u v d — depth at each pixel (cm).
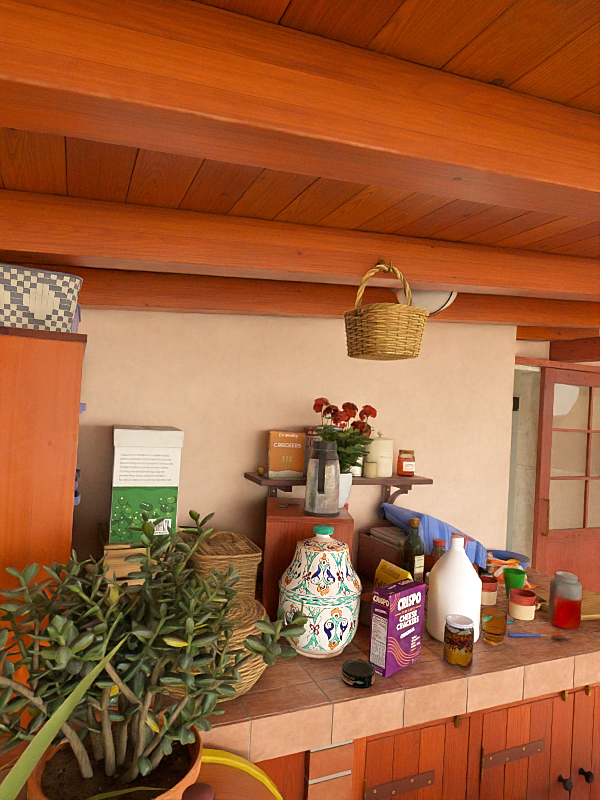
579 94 73.3
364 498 221.9
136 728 87.3
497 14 57.1
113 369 180.9
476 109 68.8
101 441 179.5
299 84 58.6
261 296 188.8
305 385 210.4
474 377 245.5
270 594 163.3
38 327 109.2
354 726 121.9
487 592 188.0
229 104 55.3
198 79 54.0
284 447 191.1
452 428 240.5
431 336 235.4
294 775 120.7
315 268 128.5
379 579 157.5
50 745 75.9
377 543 203.8
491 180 73.0
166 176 97.6
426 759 135.9
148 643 74.7
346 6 55.3
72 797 74.0
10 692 68.4
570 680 150.7
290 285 193.4
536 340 340.1
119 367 181.7
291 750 115.5
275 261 124.2
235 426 198.7
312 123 59.3
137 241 111.5
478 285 149.5
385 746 130.7
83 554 177.5
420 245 141.1
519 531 370.5
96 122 55.0
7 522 101.6
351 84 61.2
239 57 55.7
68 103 51.3
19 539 102.5
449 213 122.2
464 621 142.8
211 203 112.1
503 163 70.8
